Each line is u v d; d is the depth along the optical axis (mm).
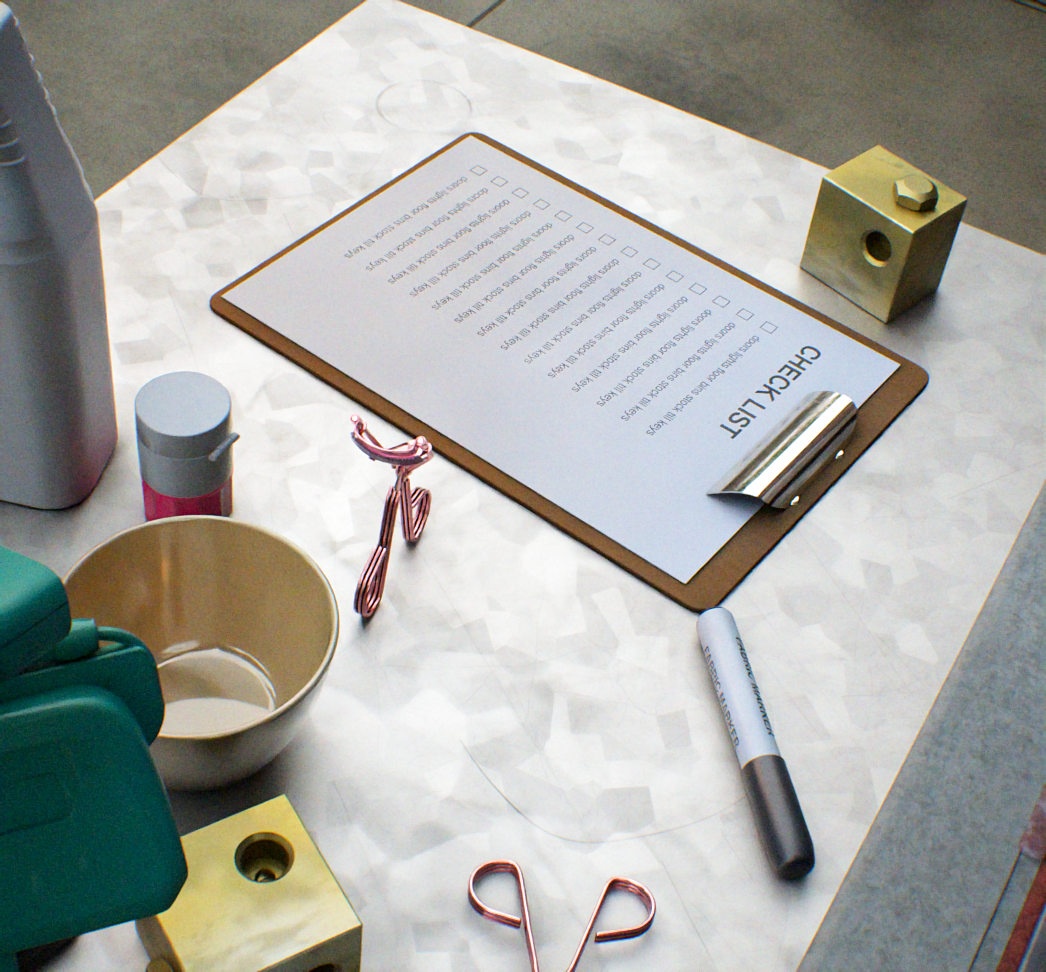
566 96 1095
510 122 1068
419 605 788
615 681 769
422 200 995
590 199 1012
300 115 1051
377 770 722
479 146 1039
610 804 722
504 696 757
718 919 688
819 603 813
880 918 570
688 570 814
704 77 2719
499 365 902
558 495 840
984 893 581
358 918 616
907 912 572
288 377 886
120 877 505
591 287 955
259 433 855
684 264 978
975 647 659
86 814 497
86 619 500
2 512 802
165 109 2512
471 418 872
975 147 2659
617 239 988
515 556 815
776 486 842
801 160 1071
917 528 855
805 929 689
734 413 894
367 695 749
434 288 941
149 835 505
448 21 1145
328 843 695
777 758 724
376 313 921
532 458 856
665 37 2792
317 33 2697
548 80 1106
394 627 778
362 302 926
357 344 902
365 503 829
